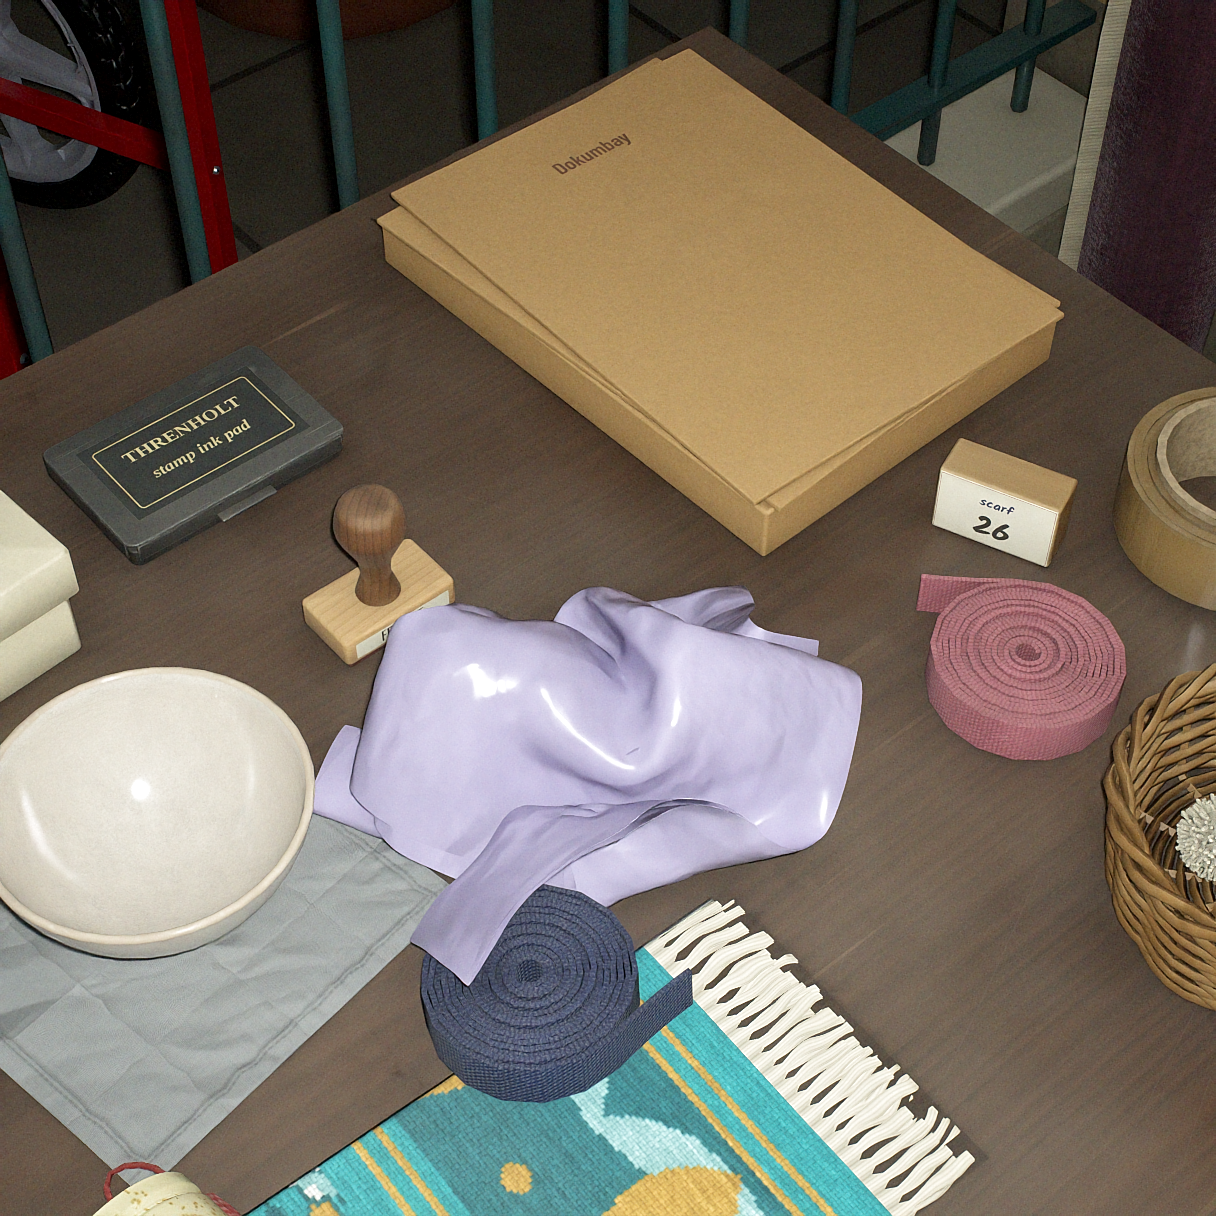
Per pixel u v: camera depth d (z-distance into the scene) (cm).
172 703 88.7
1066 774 92.1
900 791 91.5
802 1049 83.2
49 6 217.2
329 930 86.9
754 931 87.0
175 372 108.2
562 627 87.9
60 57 223.6
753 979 85.3
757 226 110.0
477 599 98.5
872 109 163.0
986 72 166.2
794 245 109.0
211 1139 81.1
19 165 236.3
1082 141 157.6
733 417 101.0
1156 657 96.3
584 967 83.1
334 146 127.4
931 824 90.4
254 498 101.3
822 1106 81.7
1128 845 82.5
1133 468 97.9
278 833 86.5
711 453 99.5
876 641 96.9
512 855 84.1
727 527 101.1
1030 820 90.6
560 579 99.3
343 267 113.4
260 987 85.2
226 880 87.1
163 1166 80.3
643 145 114.3
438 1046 82.3
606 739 84.8
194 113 210.2
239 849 87.8
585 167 113.1
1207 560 95.4
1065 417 106.2
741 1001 84.6
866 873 88.9
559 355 104.8
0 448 104.7
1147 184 154.4
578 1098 81.9
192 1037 83.8
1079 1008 84.8
